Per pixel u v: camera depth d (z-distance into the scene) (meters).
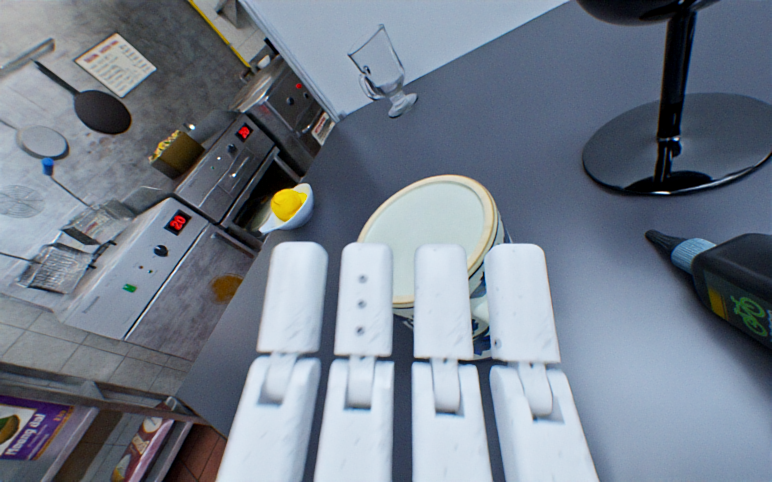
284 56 0.663
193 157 1.373
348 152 0.618
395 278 0.174
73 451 1.376
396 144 0.513
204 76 1.951
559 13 0.449
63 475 1.346
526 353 0.064
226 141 1.320
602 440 0.164
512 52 0.464
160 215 1.104
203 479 1.409
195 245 1.192
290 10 0.592
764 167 0.193
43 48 1.381
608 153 0.256
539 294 0.068
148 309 1.057
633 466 0.153
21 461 1.254
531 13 0.481
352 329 0.069
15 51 1.313
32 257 1.194
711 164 0.205
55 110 1.399
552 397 0.062
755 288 0.129
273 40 0.641
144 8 1.709
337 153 0.652
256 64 2.236
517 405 0.060
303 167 1.651
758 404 0.141
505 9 0.487
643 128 0.249
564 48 0.391
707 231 0.191
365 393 0.065
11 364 1.226
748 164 0.194
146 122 1.681
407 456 0.217
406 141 0.498
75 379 1.368
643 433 0.157
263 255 0.569
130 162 1.612
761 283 0.127
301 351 0.068
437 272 0.071
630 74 0.302
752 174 0.194
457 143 0.409
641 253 0.205
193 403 0.418
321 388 0.300
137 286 1.036
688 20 0.169
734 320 0.152
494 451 0.189
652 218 0.214
